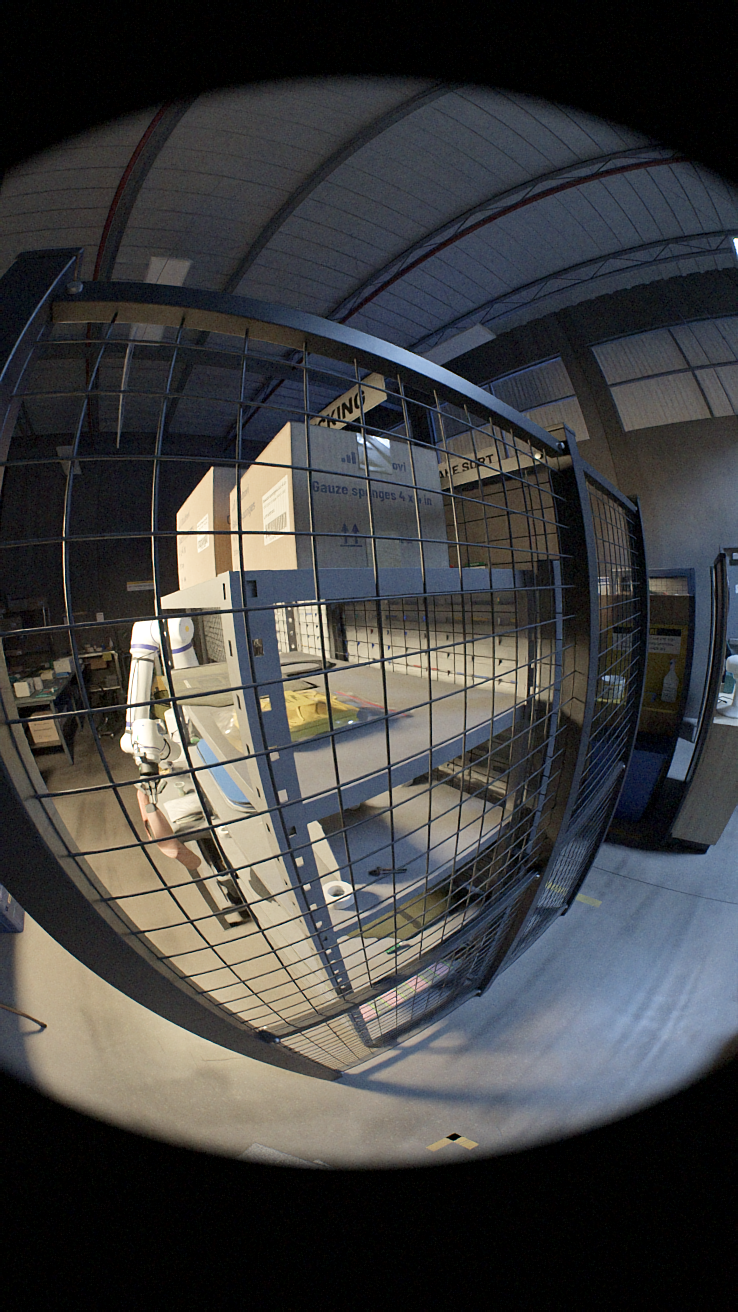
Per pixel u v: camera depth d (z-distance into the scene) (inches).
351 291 111.32
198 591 14.40
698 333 61.17
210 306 5.69
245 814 24.65
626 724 33.60
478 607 29.75
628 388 104.79
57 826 5.09
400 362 9.58
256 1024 19.71
